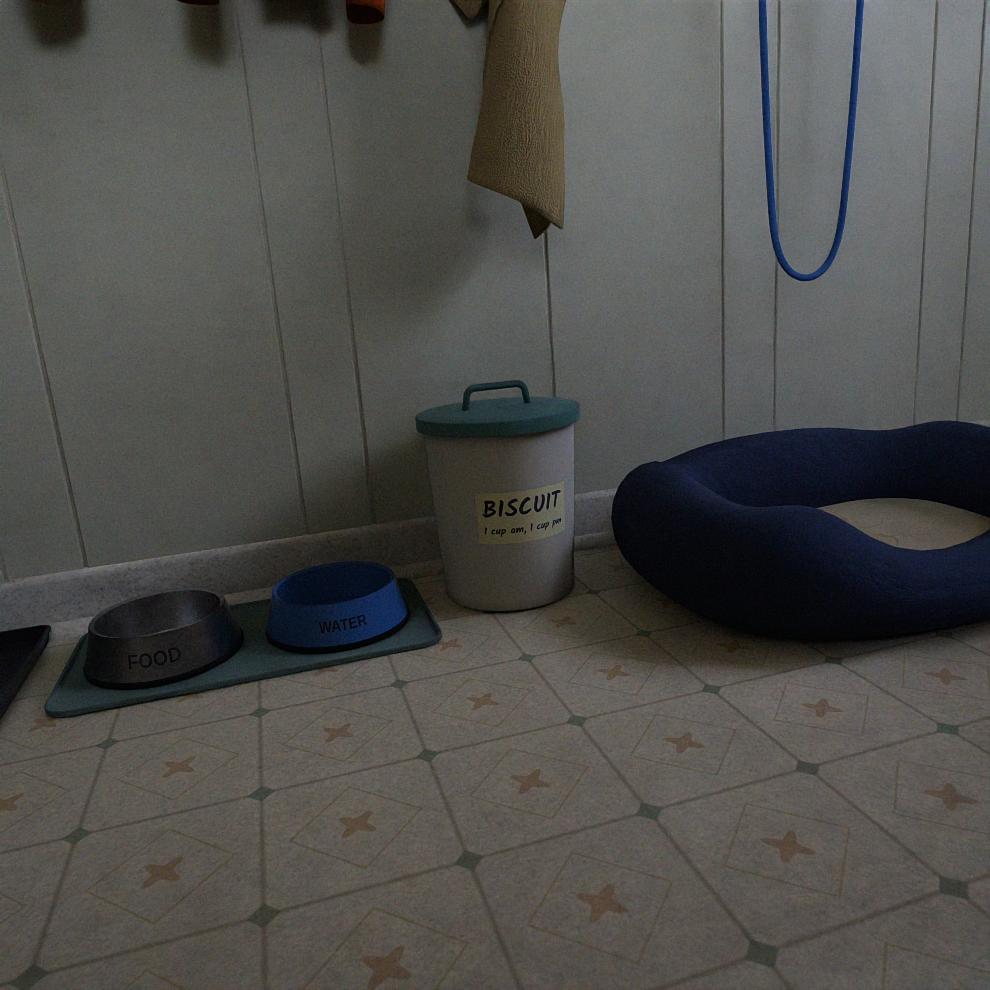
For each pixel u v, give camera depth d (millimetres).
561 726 768
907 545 1056
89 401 1047
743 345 1314
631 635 956
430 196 1116
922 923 505
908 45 1281
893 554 873
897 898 527
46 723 850
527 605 1049
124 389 1056
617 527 1093
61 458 1056
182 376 1074
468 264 1152
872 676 816
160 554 1116
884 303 1376
